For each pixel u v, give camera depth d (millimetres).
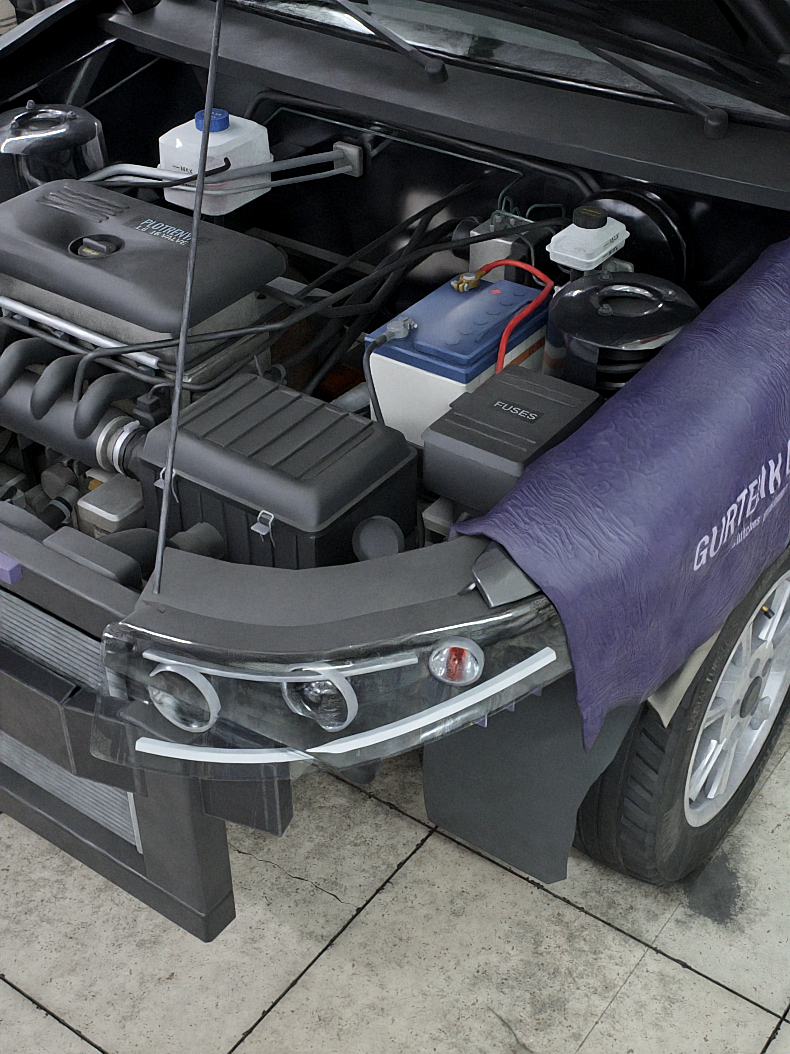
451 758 1944
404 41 2393
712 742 2081
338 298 2091
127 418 2036
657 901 2203
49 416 2055
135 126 2756
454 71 2385
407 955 2129
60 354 2161
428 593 1582
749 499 1703
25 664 1758
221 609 1589
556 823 1874
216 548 1831
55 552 1692
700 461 1642
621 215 2321
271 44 2542
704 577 1704
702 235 2355
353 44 2500
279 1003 2065
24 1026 2039
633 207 2311
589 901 2205
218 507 1811
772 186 2077
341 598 1584
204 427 1834
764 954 2124
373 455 1795
